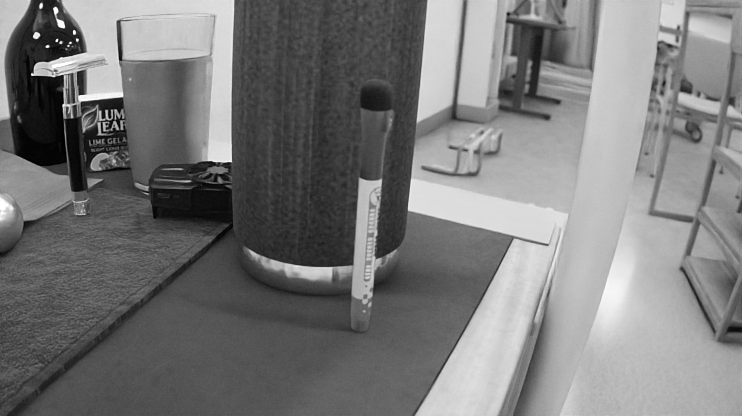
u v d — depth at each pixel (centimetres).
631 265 167.7
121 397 20.3
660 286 154.0
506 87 518.0
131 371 22.0
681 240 189.9
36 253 29.9
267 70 25.6
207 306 28.0
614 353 120.9
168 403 20.5
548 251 38.2
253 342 25.5
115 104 44.5
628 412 99.8
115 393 20.4
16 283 26.2
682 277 160.1
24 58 41.3
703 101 279.2
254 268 30.9
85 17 92.8
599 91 26.0
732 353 117.5
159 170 36.3
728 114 248.2
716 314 128.0
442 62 314.3
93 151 45.1
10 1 74.7
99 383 20.8
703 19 615.3
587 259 28.4
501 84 496.7
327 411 21.4
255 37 25.5
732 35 134.2
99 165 45.8
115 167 46.5
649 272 163.1
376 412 21.6
